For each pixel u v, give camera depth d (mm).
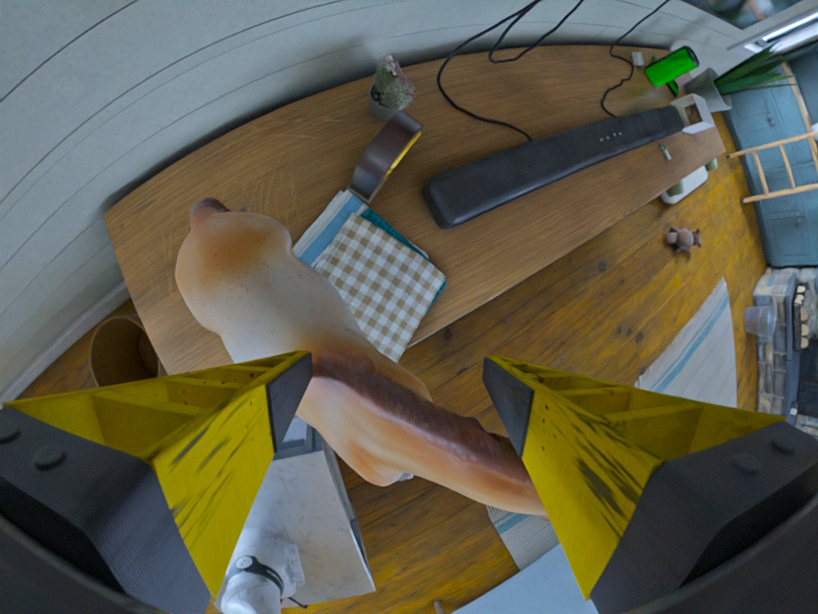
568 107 627
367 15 361
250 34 295
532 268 612
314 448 692
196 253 111
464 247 575
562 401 55
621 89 678
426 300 540
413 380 114
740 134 1717
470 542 1282
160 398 55
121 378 769
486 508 1288
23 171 203
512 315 1260
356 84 510
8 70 95
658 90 730
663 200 1502
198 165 453
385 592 1196
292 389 79
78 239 436
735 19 320
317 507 664
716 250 1702
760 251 2021
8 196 206
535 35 582
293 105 486
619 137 589
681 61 569
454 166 563
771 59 1028
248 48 319
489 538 1307
